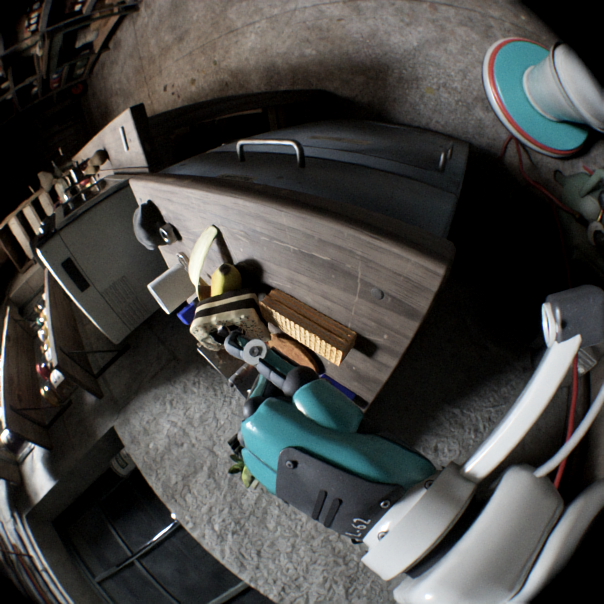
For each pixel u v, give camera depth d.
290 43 0.601
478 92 0.357
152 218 0.335
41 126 2.130
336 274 0.171
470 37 0.206
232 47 0.727
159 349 0.716
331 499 0.053
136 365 0.682
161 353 0.705
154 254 0.618
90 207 0.422
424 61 0.398
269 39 0.620
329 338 0.198
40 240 0.358
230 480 0.448
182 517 0.381
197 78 0.995
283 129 0.525
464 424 0.442
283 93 0.620
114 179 0.527
